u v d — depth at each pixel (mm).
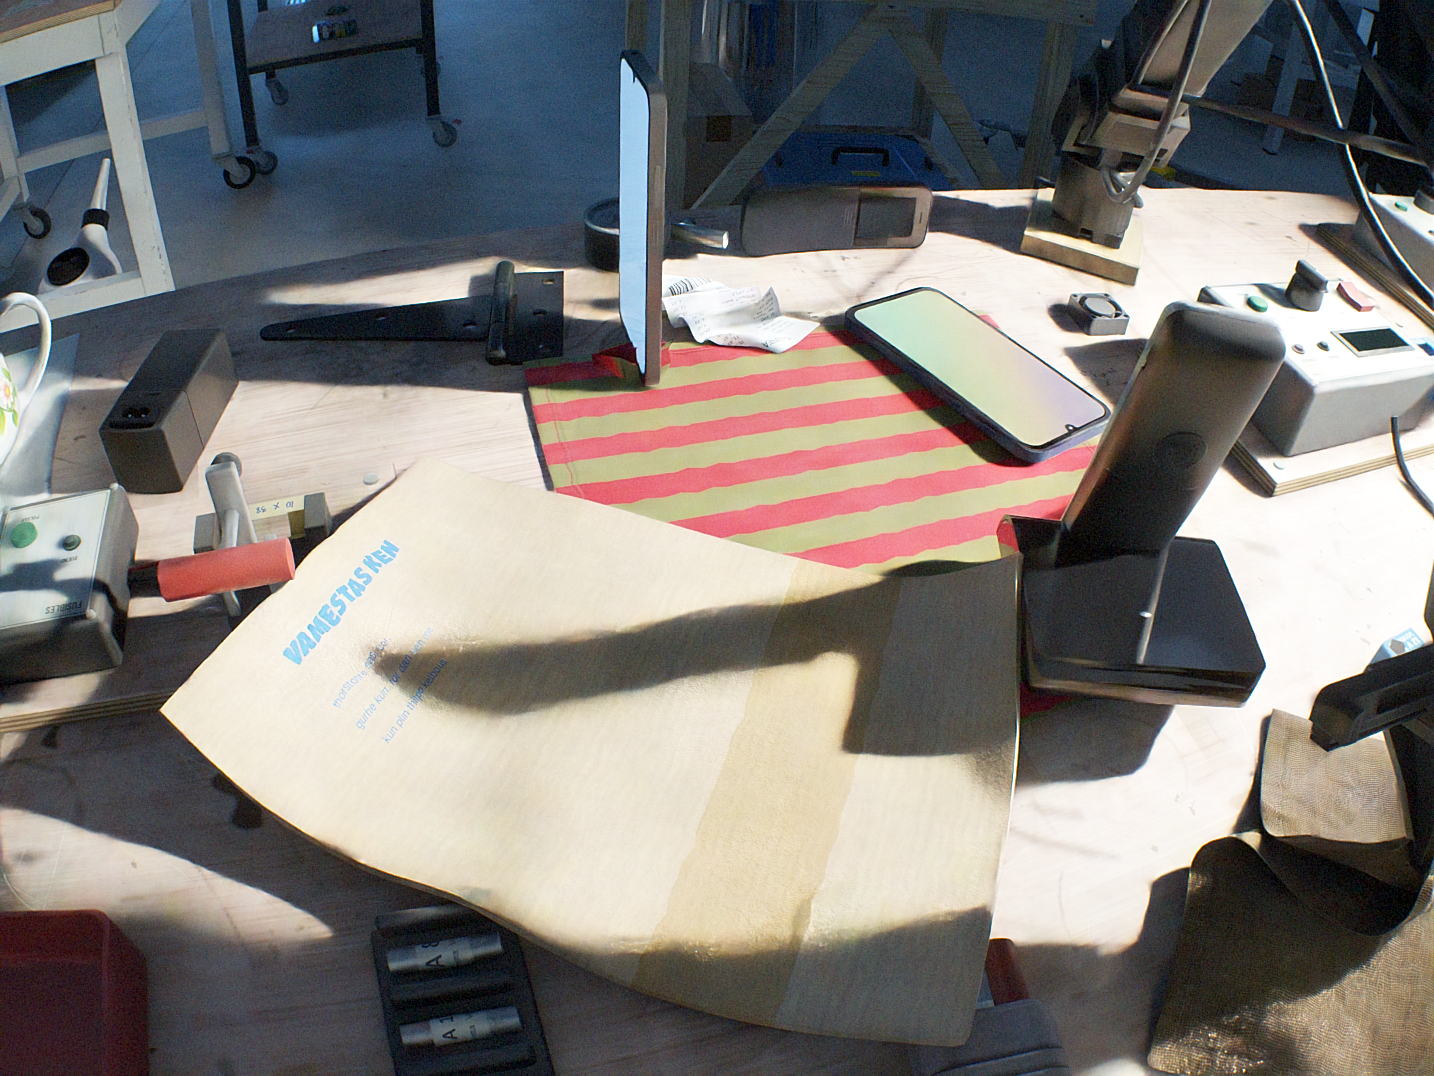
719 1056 289
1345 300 564
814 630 418
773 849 343
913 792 359
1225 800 362
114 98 1405
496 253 655
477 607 418
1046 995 304
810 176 1974
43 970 276
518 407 530
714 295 597
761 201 633
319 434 508
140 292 1666
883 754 373
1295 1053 272
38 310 477
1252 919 305
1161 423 346
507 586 431
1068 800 364
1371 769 356
